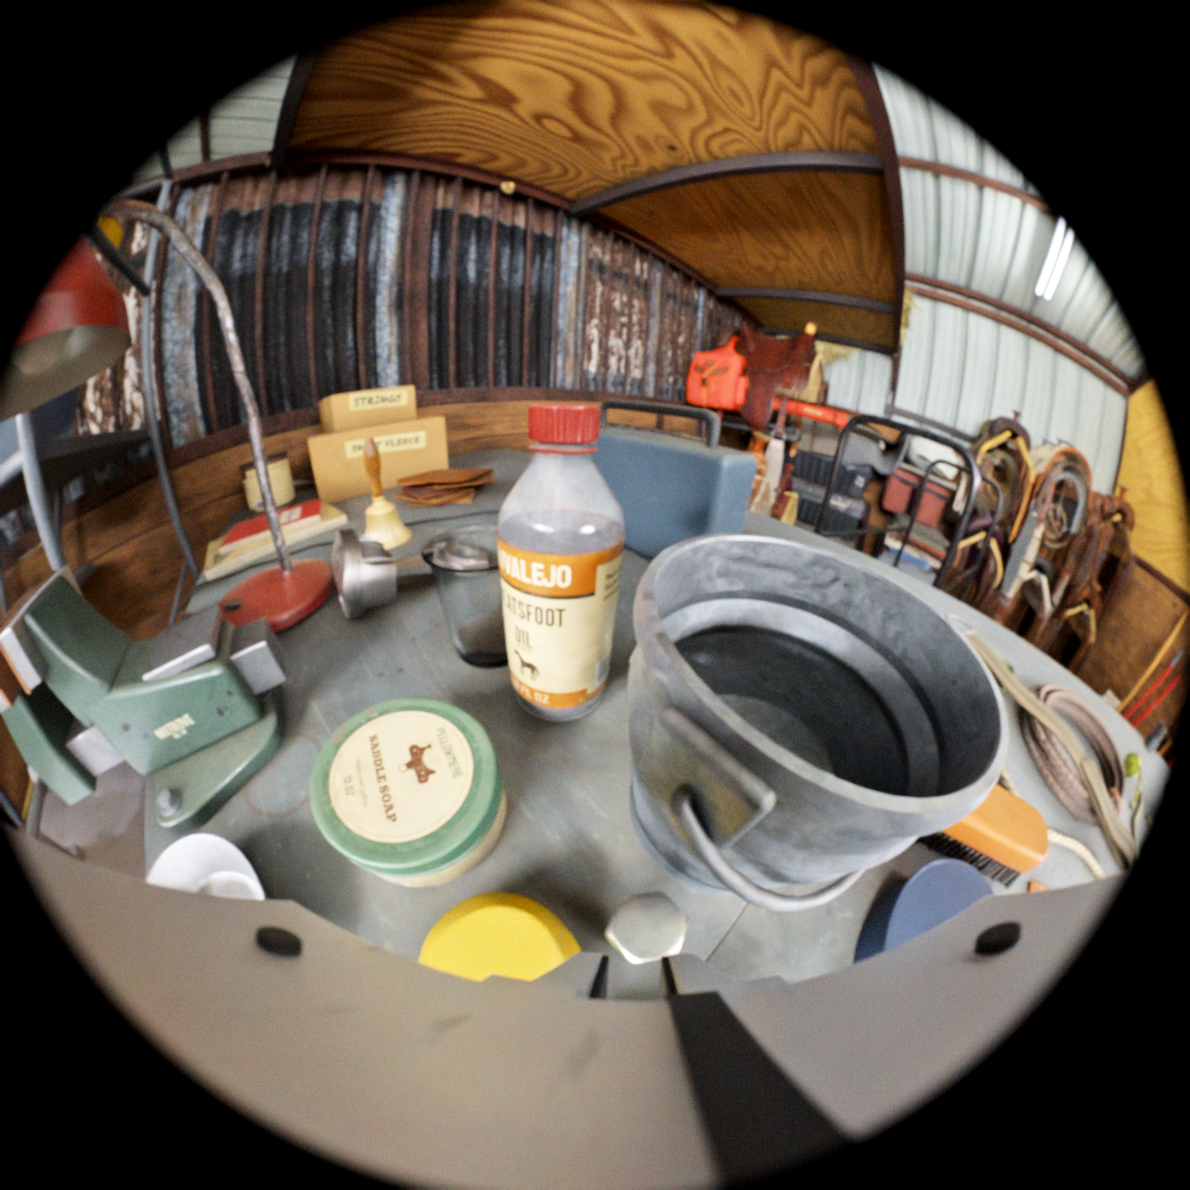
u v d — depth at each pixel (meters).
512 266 0.977
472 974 0.077
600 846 0.154
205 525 0.643
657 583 0.123
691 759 0.067
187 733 0.129
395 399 0.702
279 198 0.307
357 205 0.487
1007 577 1.156
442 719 0.173
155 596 0.563
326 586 0.334
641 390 1.720
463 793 0.138
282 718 0.193
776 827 0.066
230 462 0.638
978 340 1.002
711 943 0.105
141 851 0.100
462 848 0.121
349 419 0.637
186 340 0.389
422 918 0.112
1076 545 0.642
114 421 0.295
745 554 0.166
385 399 0.682
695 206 0.771
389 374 0.927
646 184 0.637
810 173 0.359
